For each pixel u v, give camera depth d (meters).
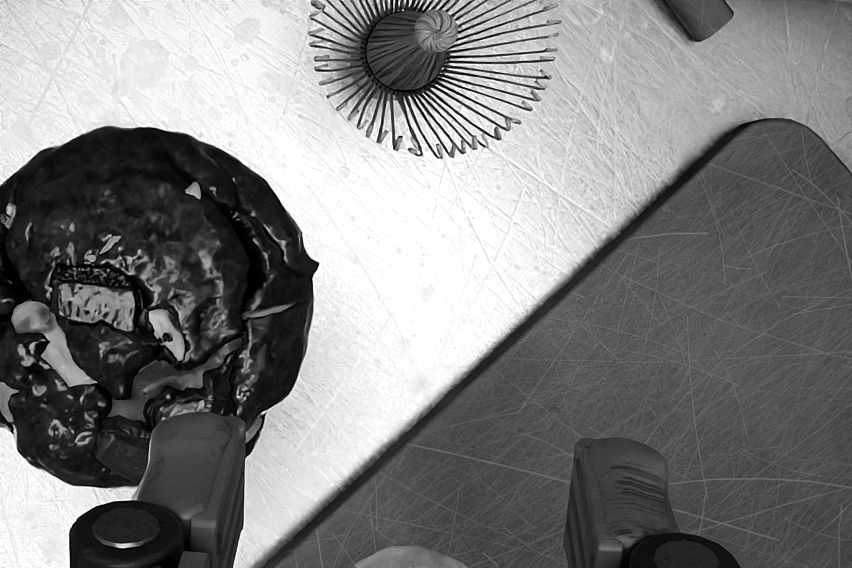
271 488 0.526
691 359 0.528
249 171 0.502
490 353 0.533
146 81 0.516
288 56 0.521
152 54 0.515
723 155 0.526
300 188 0.523
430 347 0.531
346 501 0.517
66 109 0.513
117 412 0.487
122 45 0.514
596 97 0.534
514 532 0.524
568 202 0.534
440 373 0.532
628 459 0.260
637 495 0.253
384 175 0.526
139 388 0.487
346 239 0.526
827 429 0.535
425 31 0.421
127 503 0.243
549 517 0.525
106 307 0.478
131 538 0.235
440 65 0.463
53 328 0.480
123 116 0.515
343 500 0.518
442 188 0.529
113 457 0.486
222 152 0.503
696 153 0.539
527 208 0.533
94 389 0.483
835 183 0.532
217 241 0.486
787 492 0.534
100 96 0.514
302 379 0.526
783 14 0.540
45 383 0.483
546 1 0.530
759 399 0.532
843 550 0.538
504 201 0.531
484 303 0.532
